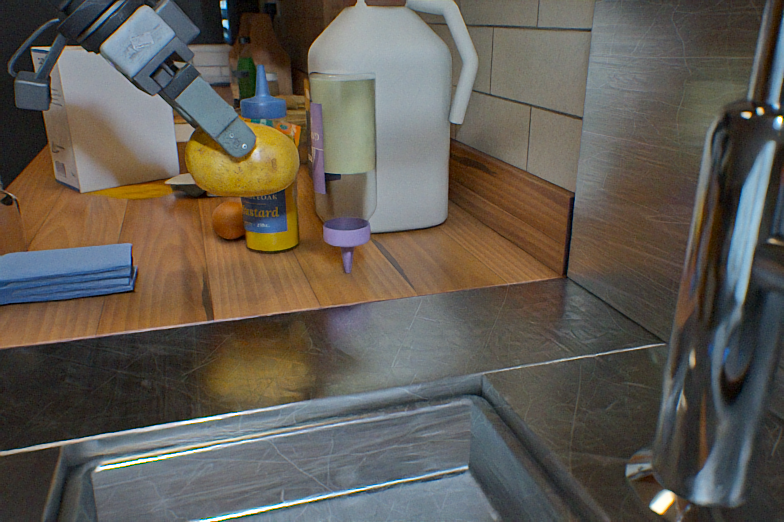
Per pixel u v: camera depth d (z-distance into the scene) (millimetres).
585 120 589
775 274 275
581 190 606
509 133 743
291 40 2068
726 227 288
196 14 2740
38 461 383
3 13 2547
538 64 669
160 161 1012
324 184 602
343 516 437
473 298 599
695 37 456
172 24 554
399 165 746
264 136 597
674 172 488
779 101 276
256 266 674
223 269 666
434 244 738
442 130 757
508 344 516
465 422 470
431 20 933
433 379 467
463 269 666
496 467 436
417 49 713
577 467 377
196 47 2227
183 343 517
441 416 461
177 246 731
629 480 356
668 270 505
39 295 587
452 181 890
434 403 461
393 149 738
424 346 512
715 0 437
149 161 999
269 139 597
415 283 632
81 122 918
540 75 667
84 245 734
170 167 1025
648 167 515
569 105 623
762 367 304
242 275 651
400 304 586
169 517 423
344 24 721
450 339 524
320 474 447
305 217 835
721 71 437
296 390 453
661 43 488
